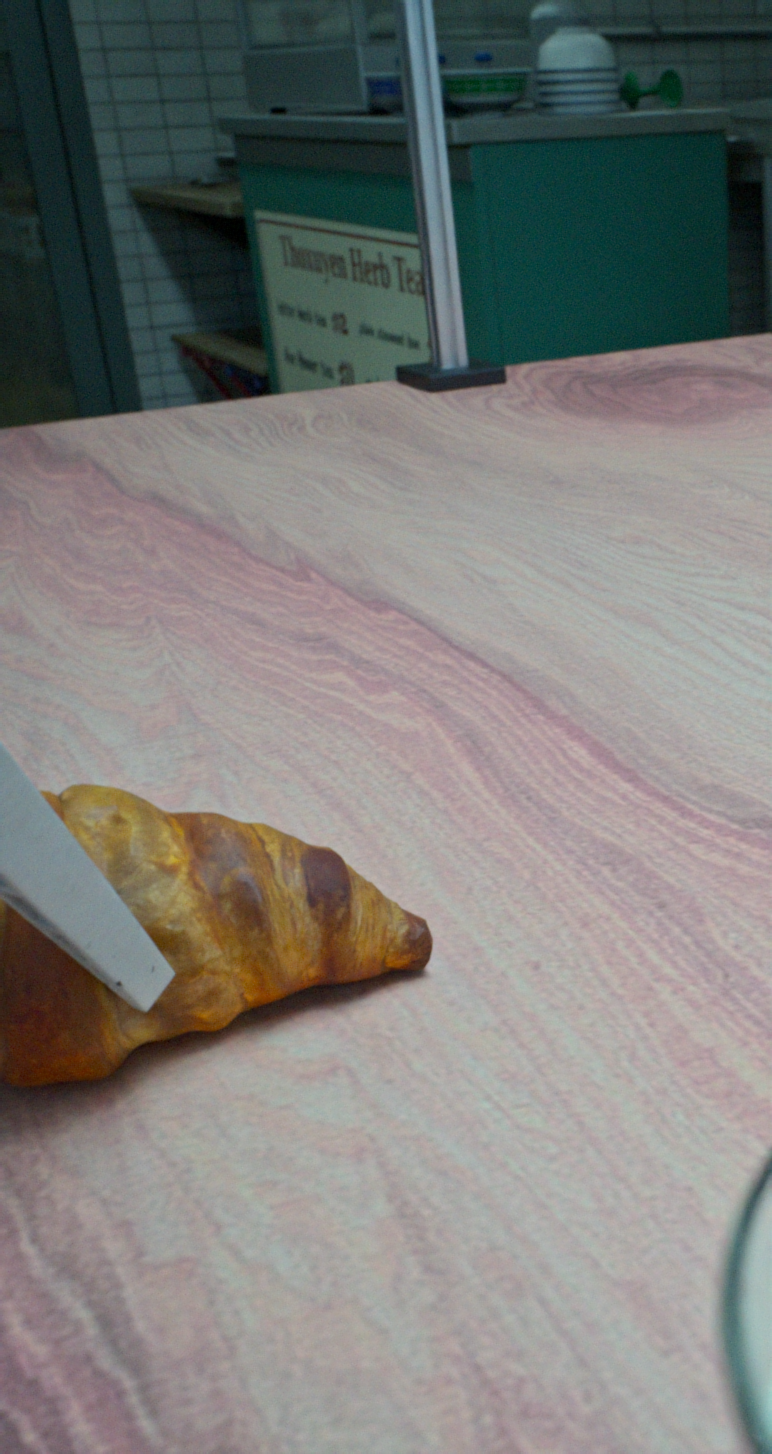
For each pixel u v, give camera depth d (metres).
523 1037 0.378
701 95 4.178
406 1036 0.380
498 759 0.532
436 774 0.522
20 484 0.922
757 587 0.701
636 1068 0.365
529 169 2.249
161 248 3.600
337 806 0.501
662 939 0.419
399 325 2.534
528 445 0.982
